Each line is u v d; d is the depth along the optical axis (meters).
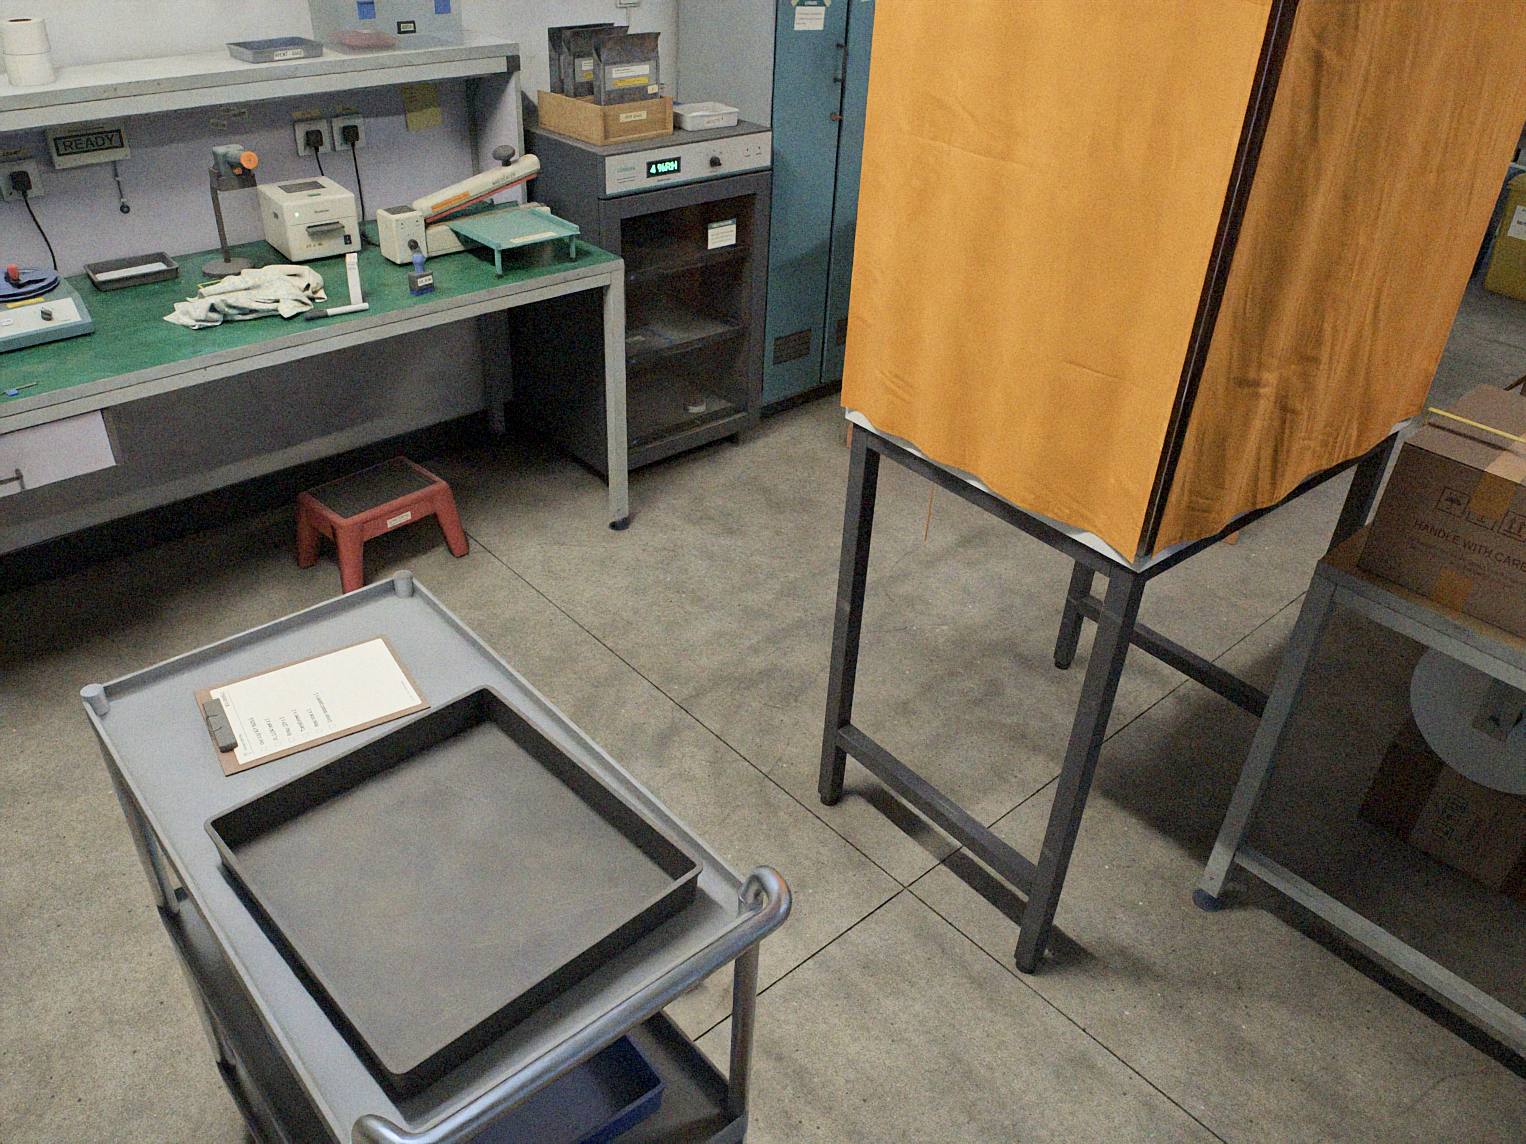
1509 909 2.252
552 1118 1.294
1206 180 1.314
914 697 2.757
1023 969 2.089
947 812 2.129
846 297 3.974
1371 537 1.767
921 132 1.618
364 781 1.244
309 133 2.905
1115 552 1.611
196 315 2.443
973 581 3.195
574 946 1.075
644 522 3.394
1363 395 1.792
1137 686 2.824
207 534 3.247
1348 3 1.254
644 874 1.153
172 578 3.055
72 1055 1.867
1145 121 1.353
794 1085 1.888
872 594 3.121
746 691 2.752
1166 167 1.358
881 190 1.732
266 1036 1.367
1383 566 1.769
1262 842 2.391
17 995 1.957
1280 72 1.254
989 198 1.563
